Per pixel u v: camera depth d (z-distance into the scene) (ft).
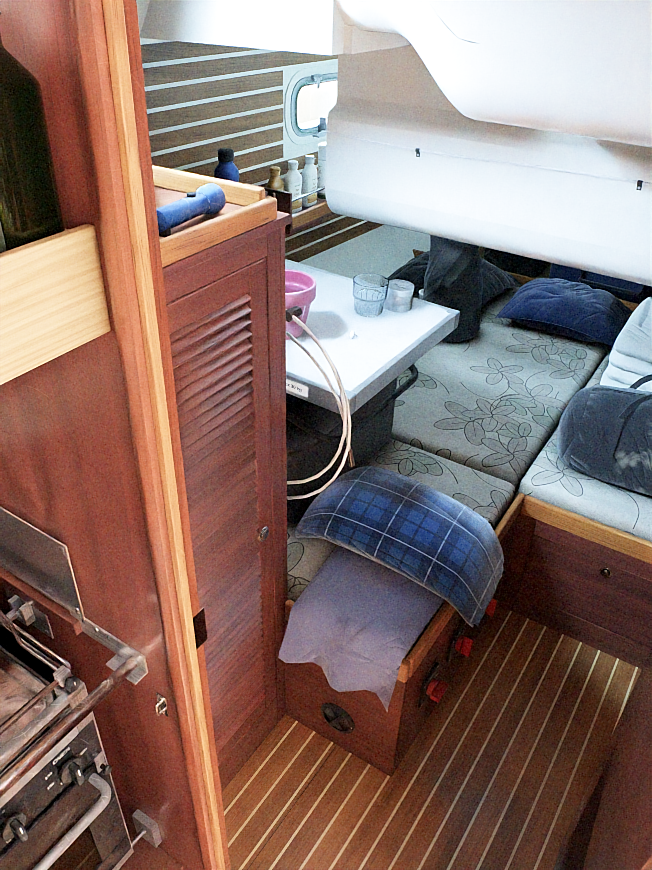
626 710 4.109
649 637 6.377
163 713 3.246
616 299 9.001
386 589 5.151
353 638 4.857
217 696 4.969
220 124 7.103
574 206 5.051
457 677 6.501
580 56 3.389
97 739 3.411
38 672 3.231
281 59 7.442
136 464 2.318
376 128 5.603
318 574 5.277
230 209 3.778
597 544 6.226
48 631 3.575
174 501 2.370
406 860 5.147
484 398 7.562
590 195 4.955
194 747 3.181
